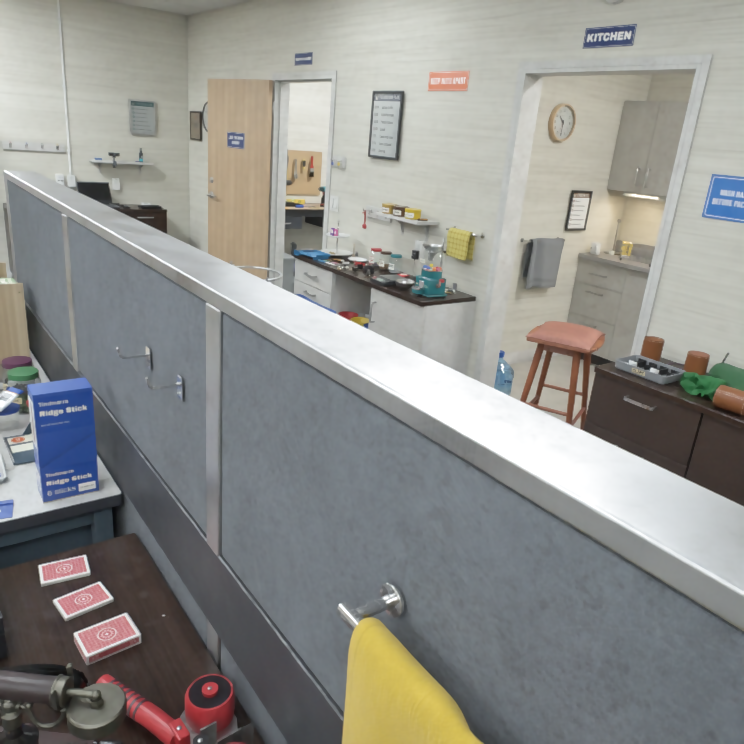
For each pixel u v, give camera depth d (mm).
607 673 447
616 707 444
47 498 1415
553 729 495
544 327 3577
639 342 3130
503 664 531
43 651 1106
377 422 630
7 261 6617
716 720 386
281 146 5769
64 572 1287
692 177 2831
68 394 1368
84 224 1443
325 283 4579
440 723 504
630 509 433
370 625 586
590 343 3387
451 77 3902
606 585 437
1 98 6148
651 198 5105
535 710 508
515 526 499
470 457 525
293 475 790
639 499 446
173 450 1158
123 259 1247
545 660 492
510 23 3502
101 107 6665
